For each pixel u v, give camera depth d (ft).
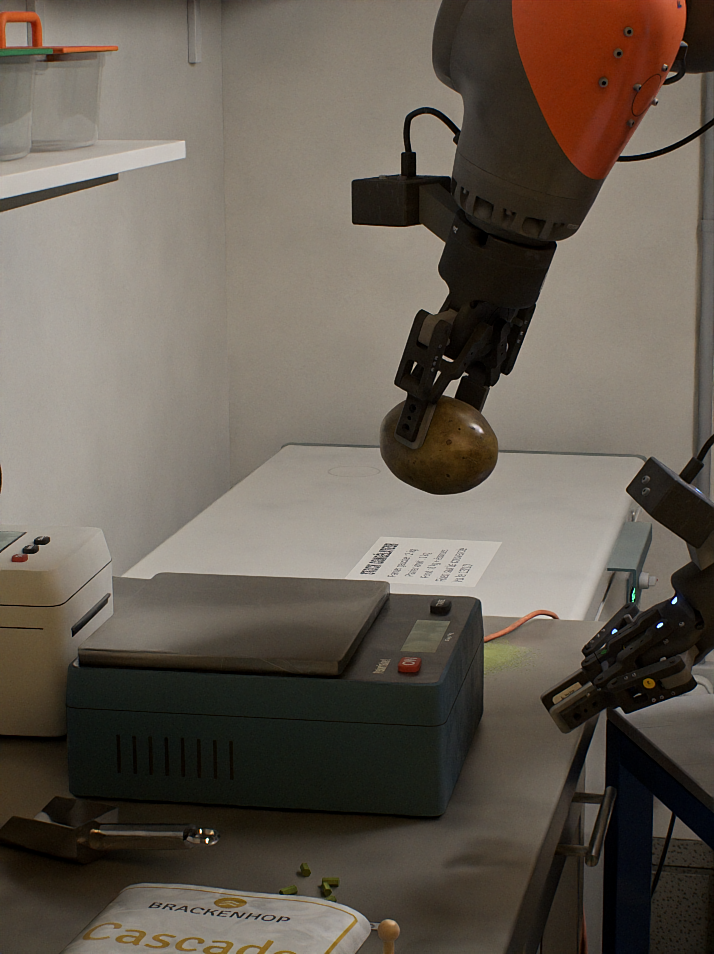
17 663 5.847
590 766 7.989
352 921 4.482
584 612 7.478
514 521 8.713
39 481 8.043
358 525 8.664
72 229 8.294
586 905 8.047
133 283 9.059
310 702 5.278
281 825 5.268
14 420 7.767
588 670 5.081
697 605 4.925
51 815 5.219
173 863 5.035
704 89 9.804
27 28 7.733
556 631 6.916
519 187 4.688
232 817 5.324
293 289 10.417
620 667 4.963
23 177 5.578
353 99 10.158
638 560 8.330
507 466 9.781
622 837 6.834
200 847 5.131
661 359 10.107
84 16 8.333
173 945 4.283
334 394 10.484
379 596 5.867
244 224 10.400
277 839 5.178
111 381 8.824
